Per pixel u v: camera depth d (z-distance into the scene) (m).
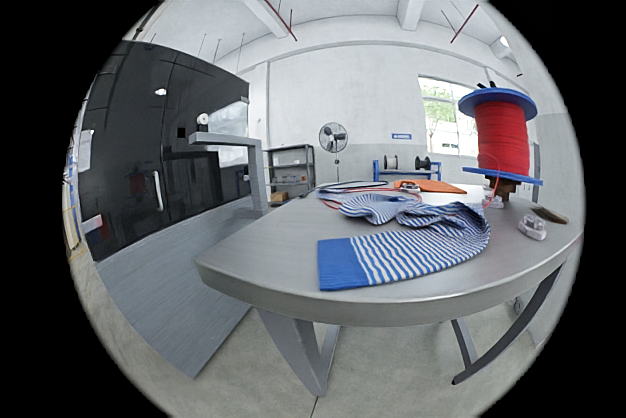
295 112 3.027
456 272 0.076
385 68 2.338
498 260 0.068
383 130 2.750
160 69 0.242
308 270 0.101
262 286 0.087
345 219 0.195
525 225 0.080
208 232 0.564
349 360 0.488
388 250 0.113
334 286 0.082
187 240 0.454
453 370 0.258
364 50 2.289
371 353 0.508
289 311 0.088
